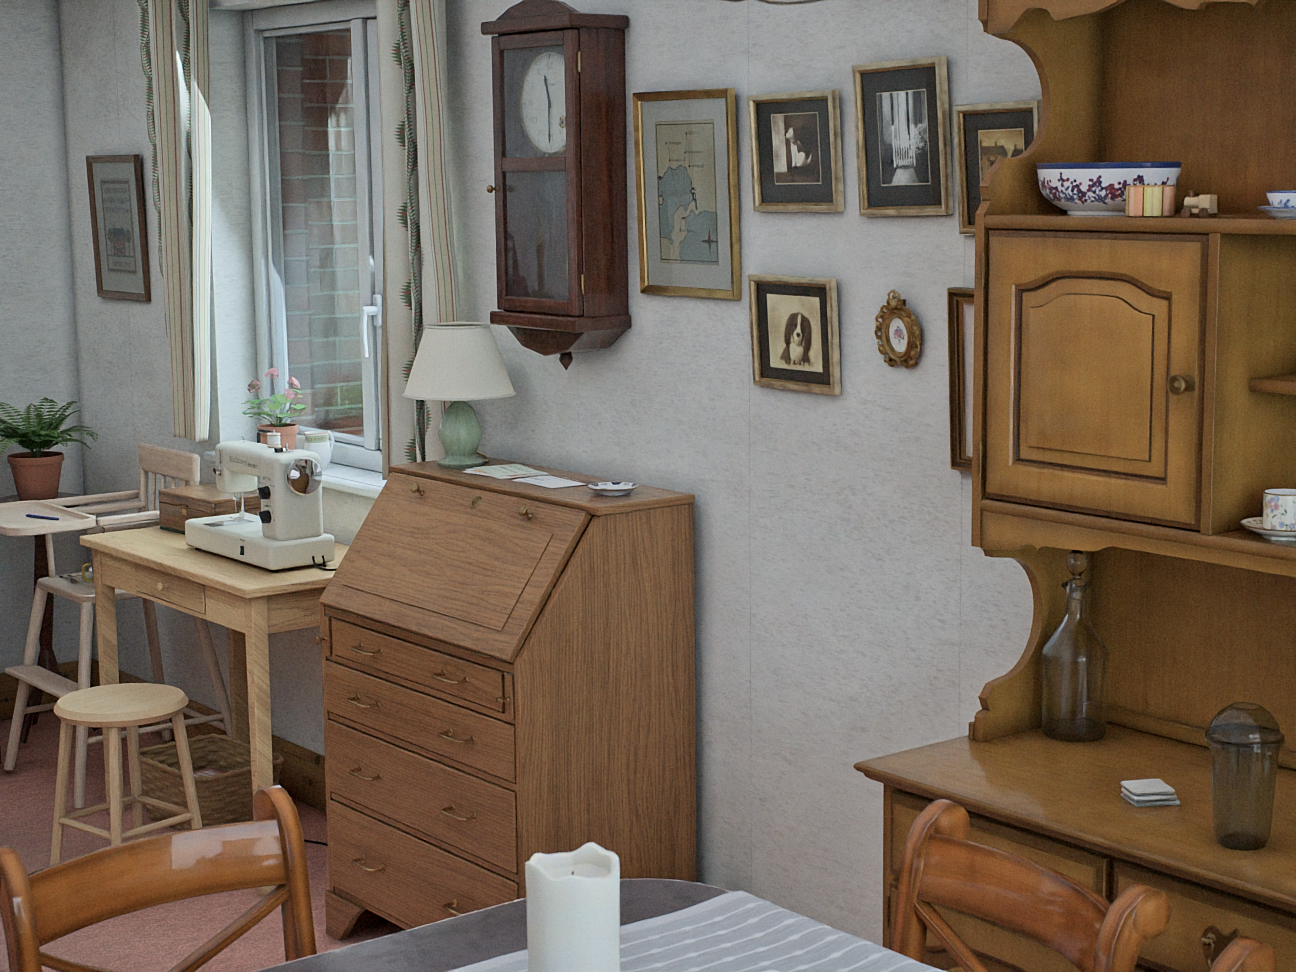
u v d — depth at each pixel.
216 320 5.832
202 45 5.605
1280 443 2.992
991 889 2.638
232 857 2.775
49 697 6.646
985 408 3.232
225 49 5.759
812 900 4.095
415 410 4.823
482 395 4.524
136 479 6.341
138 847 2.712
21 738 6.240
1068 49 3.255
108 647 5.528
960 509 3.677
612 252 4.317
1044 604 3.367
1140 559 3.350
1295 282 2.971
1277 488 2.917
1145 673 3.366
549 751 4.065
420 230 4.738
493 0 4.628
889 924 3.221
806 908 4.111
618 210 4.314
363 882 4.552
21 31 6.373
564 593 4.044
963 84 3.572
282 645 5.714
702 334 4.182
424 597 4.291
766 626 4.119
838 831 4.015
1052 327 3.101
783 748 4.116
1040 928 2.561
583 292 4.278
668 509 4.180
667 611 4.208
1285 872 2.701
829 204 3.840
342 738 4.561
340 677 4.540
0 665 6.555
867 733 3.923
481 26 4.413
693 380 4.218
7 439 6.487
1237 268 2.887
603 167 4.279
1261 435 2.962
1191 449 2.925
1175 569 3.298
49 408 6.318
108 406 6.446
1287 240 2.948
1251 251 2.901
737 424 4.126
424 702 4.277
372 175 5.354
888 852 3.223
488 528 4.267
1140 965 2.855
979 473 3.238
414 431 4.888
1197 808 2.969
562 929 1.989
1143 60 3.247
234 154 5.810
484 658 4.095
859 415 3.853
